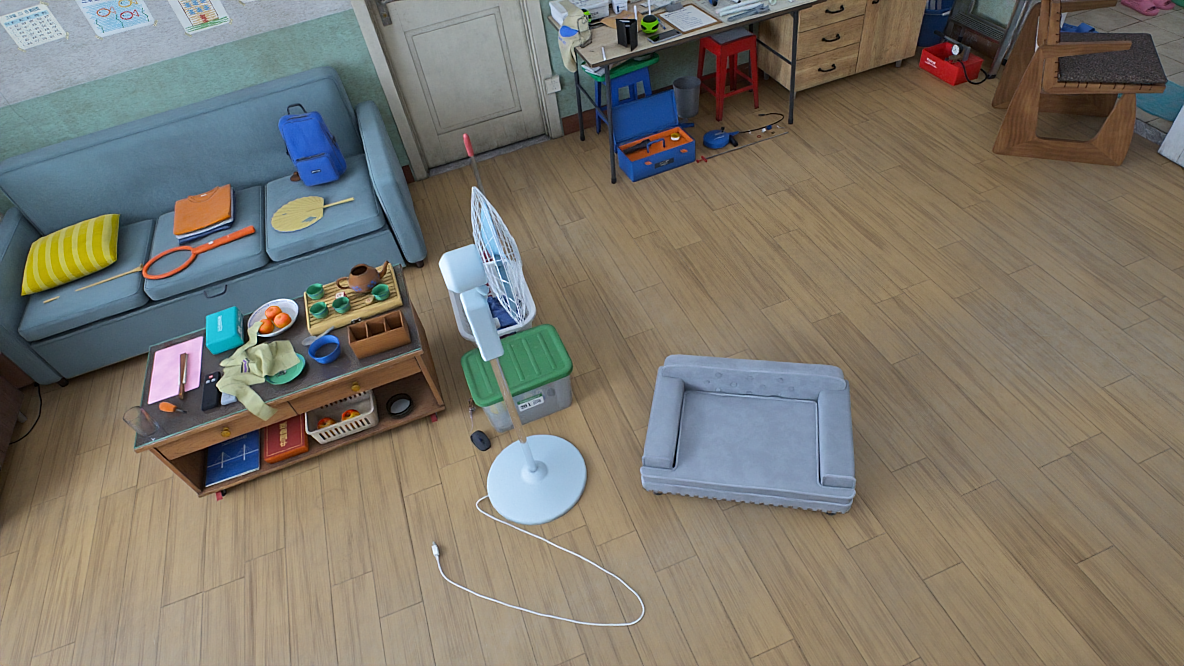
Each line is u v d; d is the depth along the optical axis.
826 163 3.590
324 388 2.390
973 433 2.372
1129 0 4.420
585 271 3.237
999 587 2.004
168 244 3.103
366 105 3.472
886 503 2.236
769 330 2.828
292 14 3.165
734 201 3.463
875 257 3.049
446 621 2.152
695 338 2.850
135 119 3.227
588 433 2.585
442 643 2.105
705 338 2.843
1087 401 2.399
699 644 2.007
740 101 4.147
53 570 2.460
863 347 2.702
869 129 3.762
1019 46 3.481
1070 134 3.503
